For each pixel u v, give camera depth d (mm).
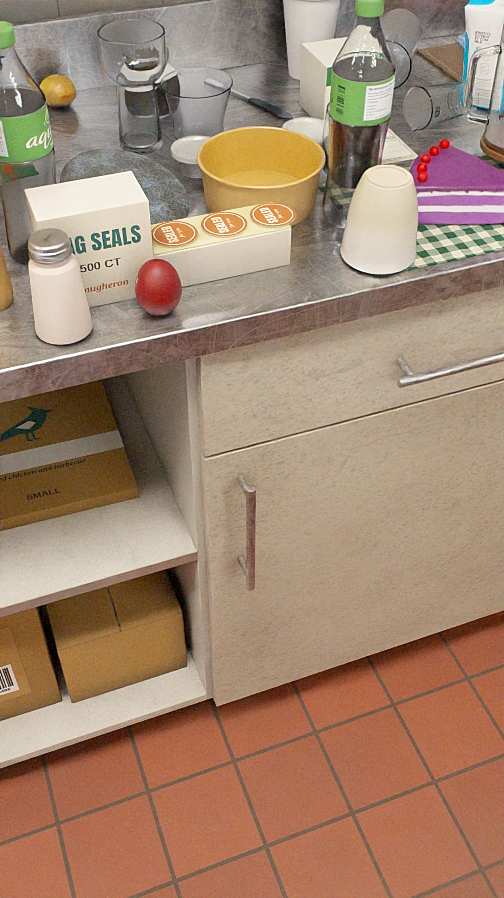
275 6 1324
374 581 1391
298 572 1299
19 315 921
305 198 1029
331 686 1626
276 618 1362
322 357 1018
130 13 1258
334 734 1560
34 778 1502
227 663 1401
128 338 895
